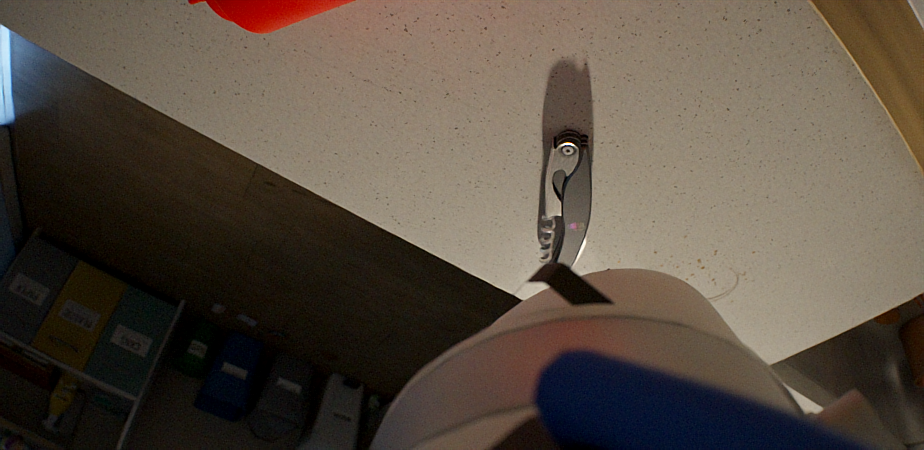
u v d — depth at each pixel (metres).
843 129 0.243
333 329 2.249
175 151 1.493
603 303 0.074
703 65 0.230
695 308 0.094
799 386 0.488
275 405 2.314
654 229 0.320
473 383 0.061
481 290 1.897
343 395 2.559
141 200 1.697
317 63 0.251
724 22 0.211
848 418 0.058
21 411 1.803
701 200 0.297
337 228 1.709
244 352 2.356
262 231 1.764
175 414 2.285
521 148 0.283
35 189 1.708
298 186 1.570
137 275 2.111
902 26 0.184
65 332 1.802
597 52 0.233
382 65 0.250
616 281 0.107
